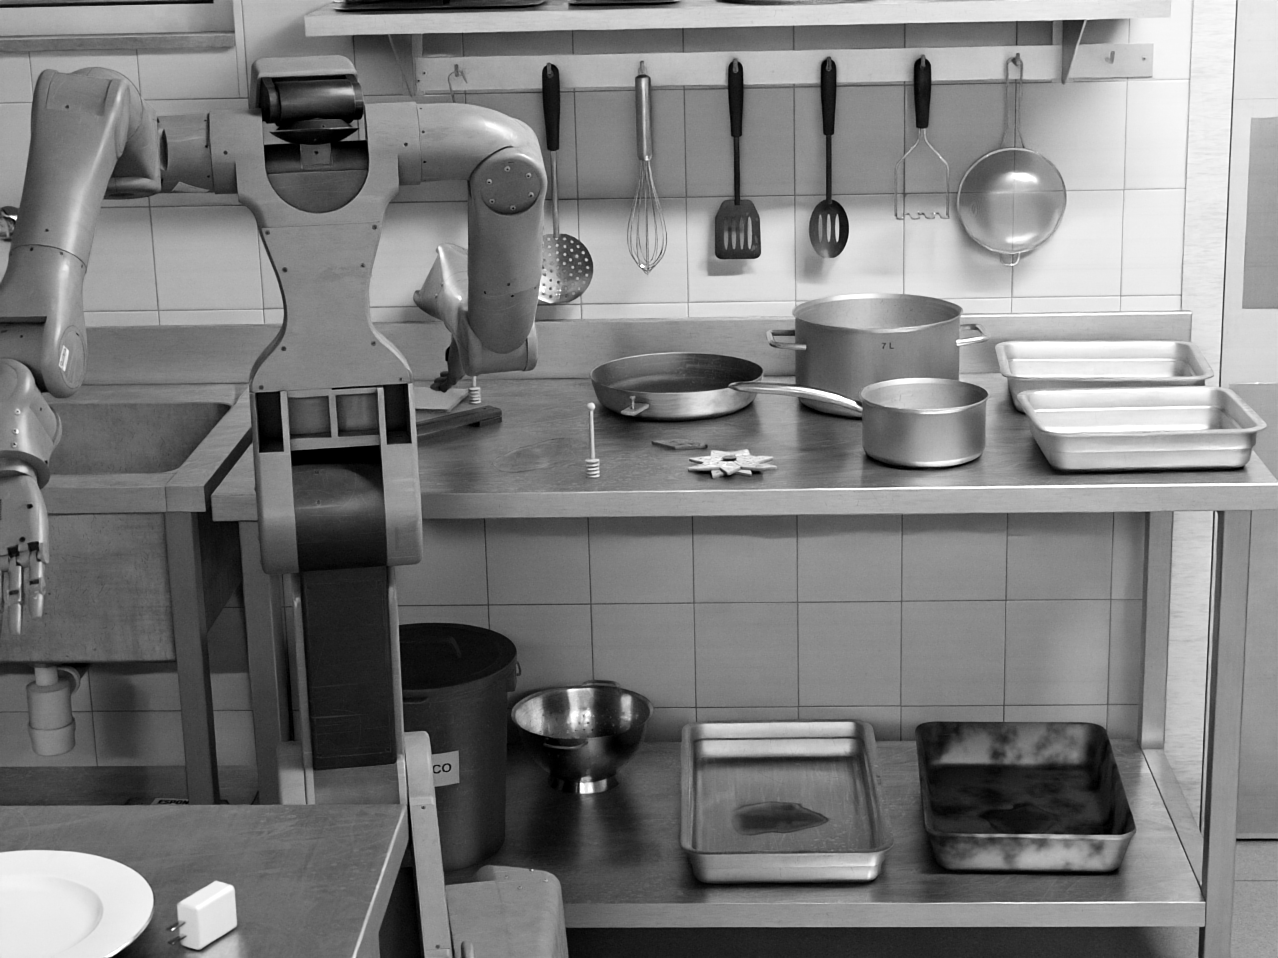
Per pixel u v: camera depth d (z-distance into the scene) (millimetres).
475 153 2794
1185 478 3233
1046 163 3758
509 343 2959
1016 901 3425
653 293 3872
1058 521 3949
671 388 3789
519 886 3160
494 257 2862
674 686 4062
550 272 3841
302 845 2148
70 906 2020
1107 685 4027
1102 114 3759
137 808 2238
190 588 3396
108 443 3824
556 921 3095
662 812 3760
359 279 2788
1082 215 3805
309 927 1988
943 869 3533
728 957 3734
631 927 3842
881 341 3536
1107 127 3764
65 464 3837
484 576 4022
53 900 2032
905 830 3671
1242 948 3720
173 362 3916
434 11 3516
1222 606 3282
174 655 3469
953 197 3806
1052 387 3560
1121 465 3259
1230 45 3714
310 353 2793
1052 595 3986
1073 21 3601
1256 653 3997
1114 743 3988
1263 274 3817
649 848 3631
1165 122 3758
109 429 3817
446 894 3146
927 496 3225
